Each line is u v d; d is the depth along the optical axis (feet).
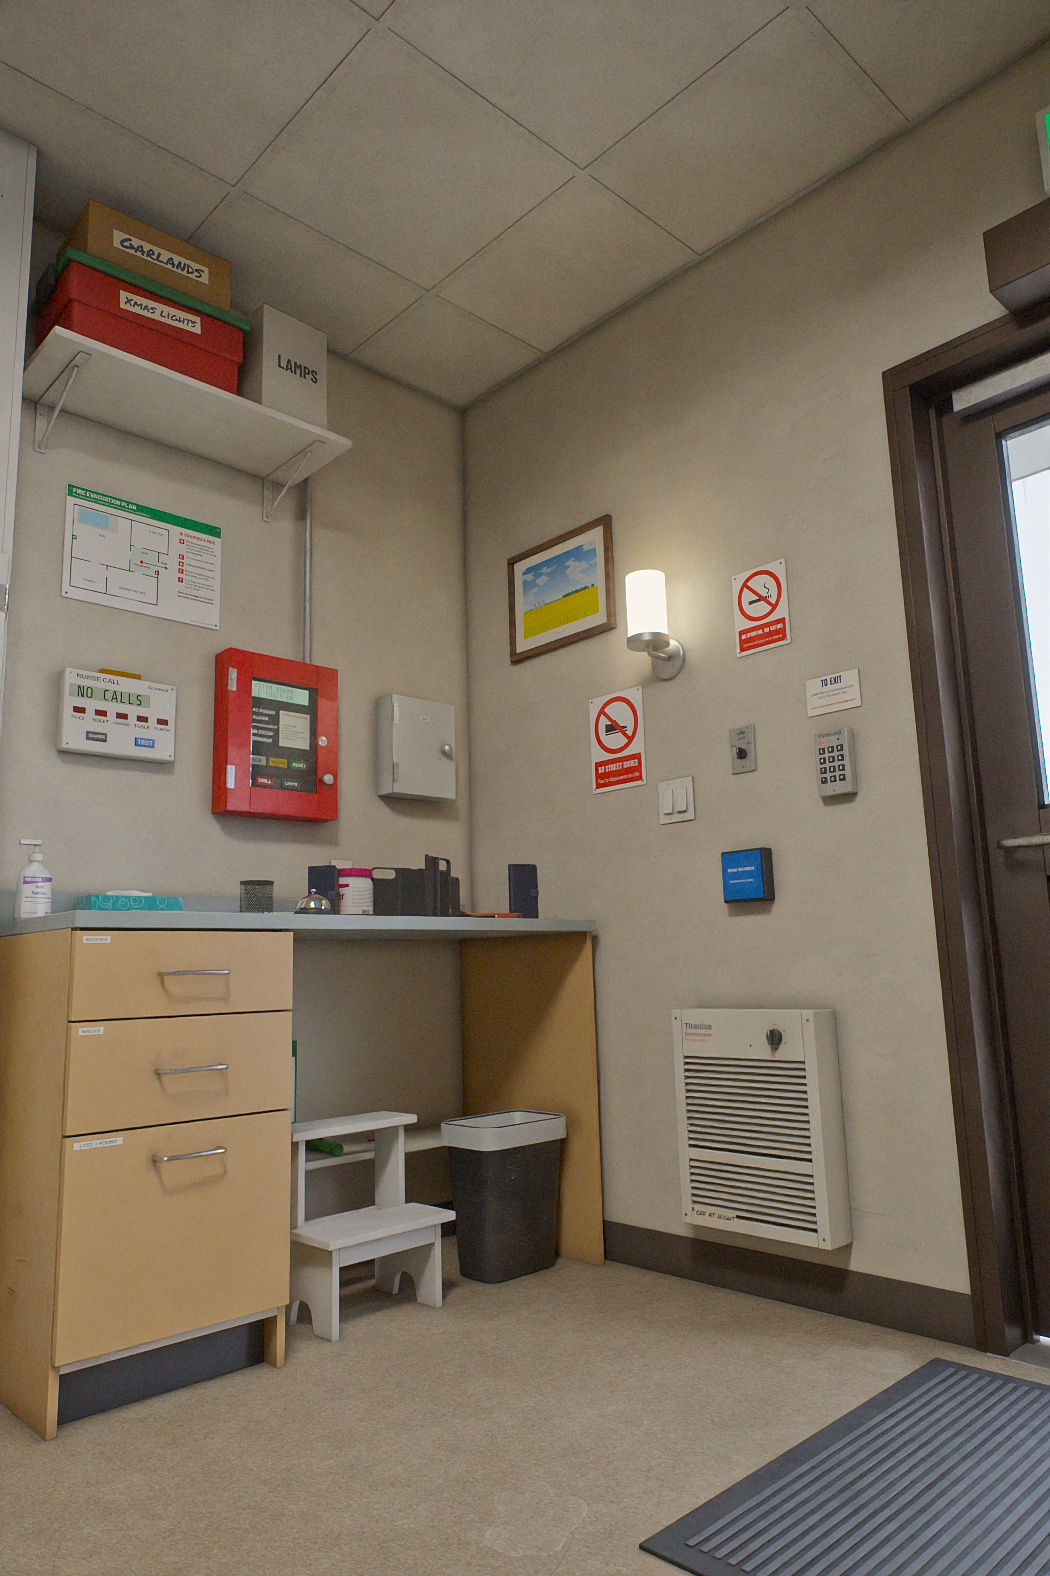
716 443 9.112
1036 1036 7.043
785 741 8.290
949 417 7.949
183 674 9.036
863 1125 7.486
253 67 7.329
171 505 9.196
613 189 8.575
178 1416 6.071
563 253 9.323
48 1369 5.863
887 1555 4.399
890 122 7.972
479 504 11.479
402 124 7.857
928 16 7.085
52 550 8.408
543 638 10.449
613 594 9.801
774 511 8.590
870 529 7.926
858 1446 5.387
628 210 8.803
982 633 7.593
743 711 8.616
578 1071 9.290
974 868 7.314
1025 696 7.330
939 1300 6.958
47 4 6.813
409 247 9.189
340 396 10.696
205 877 8.899
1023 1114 7.054
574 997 9.417
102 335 7.998
